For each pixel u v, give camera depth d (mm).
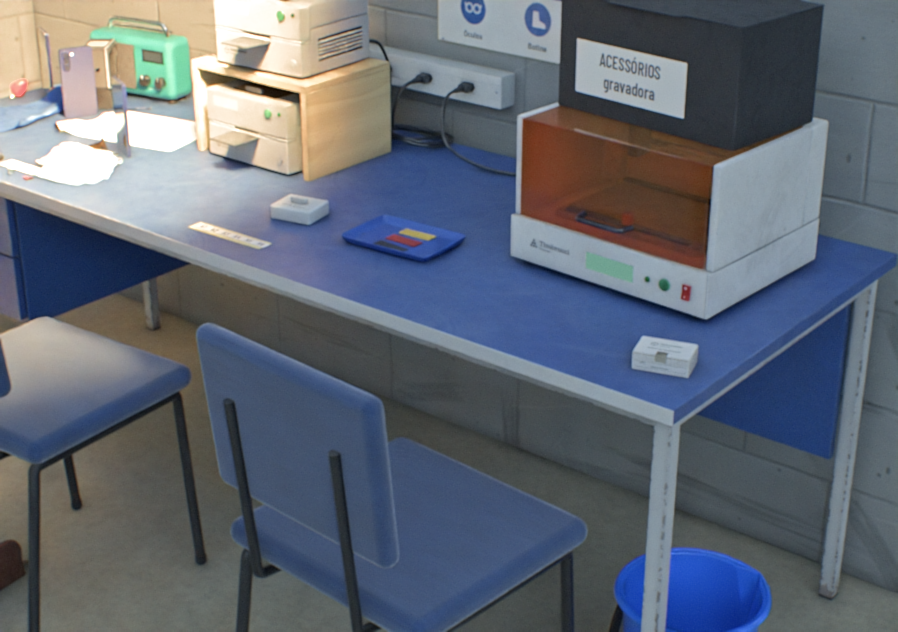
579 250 2589
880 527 3032
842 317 2789
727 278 2468
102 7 4057
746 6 2478
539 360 2335
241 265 2693
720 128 2428
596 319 2479
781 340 2431
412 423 3714
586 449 3467
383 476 2042
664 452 2259
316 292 2589
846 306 2776
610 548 3205
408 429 3685
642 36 2486
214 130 3223
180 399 2952
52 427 2694
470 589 2246
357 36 3216
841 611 2998
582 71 2600
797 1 2518
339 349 3896
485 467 3517
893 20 2672
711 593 2724
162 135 3386
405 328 2479
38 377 2877
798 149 2534
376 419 1997
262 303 4033
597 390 2261
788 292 2588
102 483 3436
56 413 2743
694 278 2441
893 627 2949
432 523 2409
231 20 3118
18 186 3066
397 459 2598
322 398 2040
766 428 2978
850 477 2929
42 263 3317
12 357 2956
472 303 2535
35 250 3293
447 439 3640
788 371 2902
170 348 4098
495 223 2887
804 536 3158
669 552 2348
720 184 2366
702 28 2395
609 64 2553
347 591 2175
